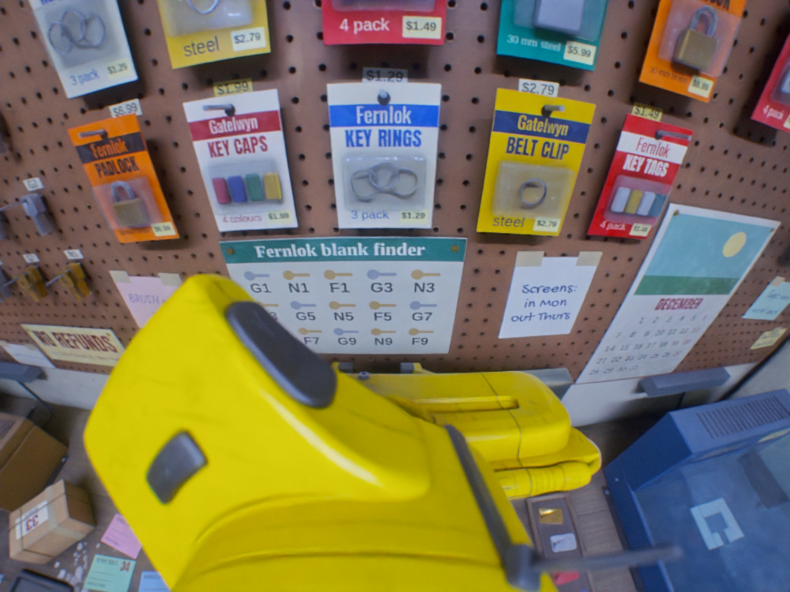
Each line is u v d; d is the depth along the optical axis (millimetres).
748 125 216
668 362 479
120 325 389
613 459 583
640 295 368
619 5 169
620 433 632
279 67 205
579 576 407
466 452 71
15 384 569
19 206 250
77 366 464
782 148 225
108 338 404
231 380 52
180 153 242
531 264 337
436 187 280
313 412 55
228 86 210
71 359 445
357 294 357
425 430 77
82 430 571
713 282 354
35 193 236
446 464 64
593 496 524
